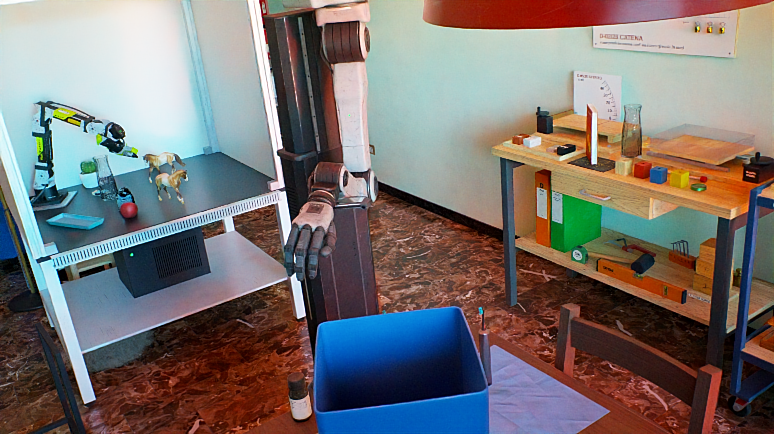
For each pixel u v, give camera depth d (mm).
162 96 3647
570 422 1426
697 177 2460
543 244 3208
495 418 1459
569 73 3287
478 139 3989
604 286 3449
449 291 3559
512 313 3296
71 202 3271
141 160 3674
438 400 949
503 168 3111
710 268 2596
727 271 2336
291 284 3342
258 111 3211
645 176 2538
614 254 3057
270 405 2820
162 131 3695
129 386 3051
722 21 2589
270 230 4583
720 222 2286
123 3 3427
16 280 4242
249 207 3064
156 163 3403
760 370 2520
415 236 4253
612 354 1573
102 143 3145
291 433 1483
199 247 3432
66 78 3375
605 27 3026
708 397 1362
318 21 1864
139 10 3476
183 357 3228
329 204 1589
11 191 2594
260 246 4351
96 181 3446
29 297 3925
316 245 1465
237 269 3508
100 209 3134
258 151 3359
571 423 1423
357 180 1836
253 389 2935
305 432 1481
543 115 3101
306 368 3040
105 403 2952
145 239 2844
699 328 3027
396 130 4686
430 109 4294
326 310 2267
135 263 3276
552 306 3320
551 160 2838
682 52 2758
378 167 5030
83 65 3401
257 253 3669
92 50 3406
